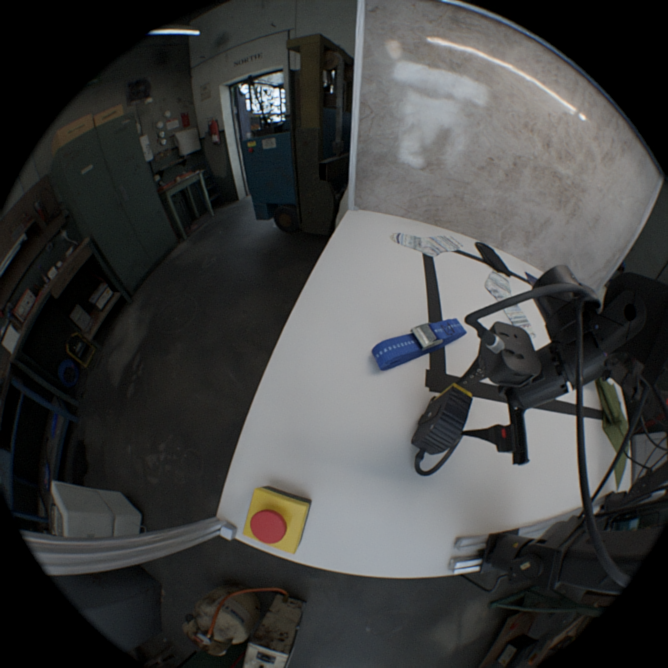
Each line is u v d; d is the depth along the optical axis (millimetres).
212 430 926
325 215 1451
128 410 907
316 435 291
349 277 466
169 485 732
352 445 285
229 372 1102
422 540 208
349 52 609
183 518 653
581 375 75
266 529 160
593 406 291
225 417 968
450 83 195
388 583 562
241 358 1150
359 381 337
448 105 267
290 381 334
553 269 124
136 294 1494
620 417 219
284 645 181
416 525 221
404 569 184
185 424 924
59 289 512
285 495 221
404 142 427
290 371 343
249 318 1304
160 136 954
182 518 651
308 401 318
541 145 220
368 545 208
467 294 460
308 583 562
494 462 261
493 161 367
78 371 947
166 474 760
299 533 179
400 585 550
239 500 233
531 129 195
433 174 494
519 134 237
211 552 584
